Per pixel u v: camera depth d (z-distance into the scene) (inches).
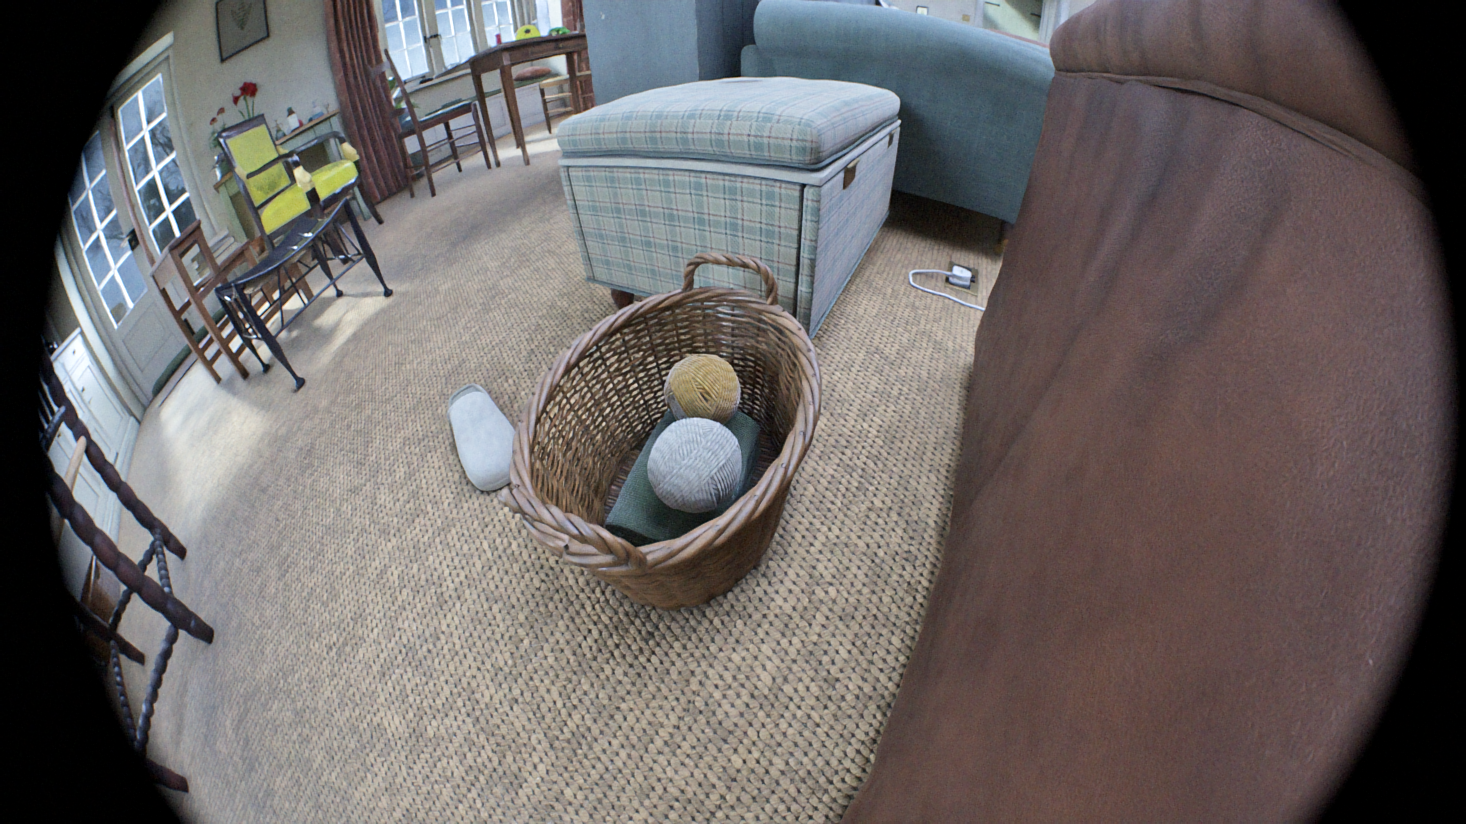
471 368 28.43
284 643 11.86
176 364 35.25
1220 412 2.84
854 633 15.98
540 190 59.74
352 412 25.30
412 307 36.03
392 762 9.75
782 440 20.55
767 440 23.01
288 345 33.94
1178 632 2.46
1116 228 6.77
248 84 26.51
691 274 18.96
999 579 8.35
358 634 13.89
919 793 5.94
